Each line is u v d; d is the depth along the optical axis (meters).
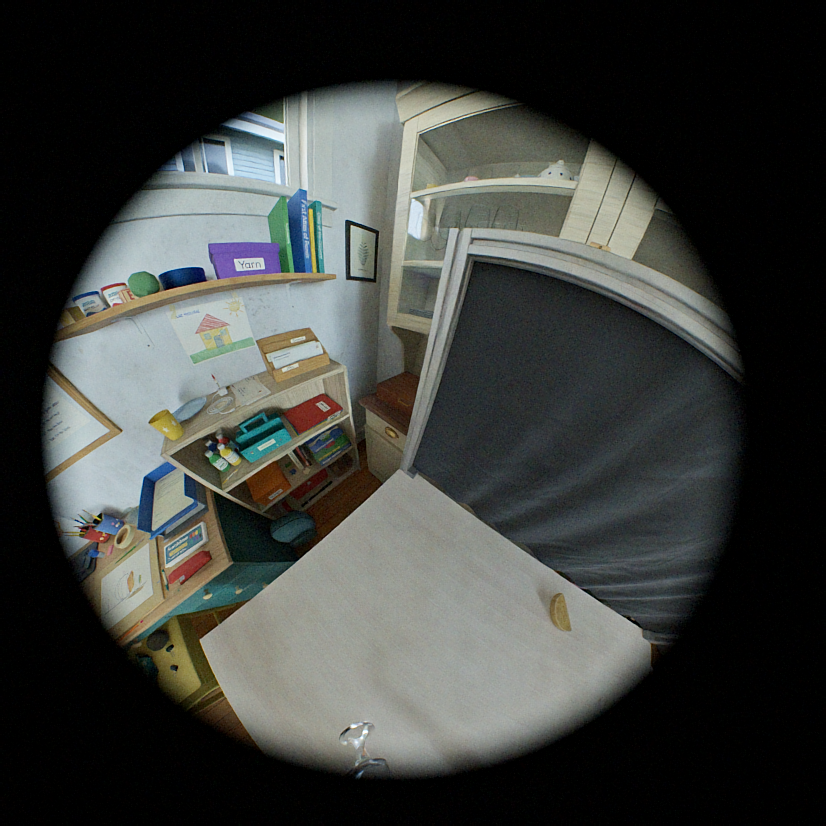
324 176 0.257
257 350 0.561
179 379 0.357
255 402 0.462
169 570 0.227
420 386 0.378
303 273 0.386
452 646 0.257
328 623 0.284
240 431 0.611
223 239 0.234
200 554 0.286
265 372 0.625
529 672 0.167
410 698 0.156
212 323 0.367
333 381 0.837
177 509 0.329
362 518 0.531
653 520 0.132
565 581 0.350
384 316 0.952
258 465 0.596
